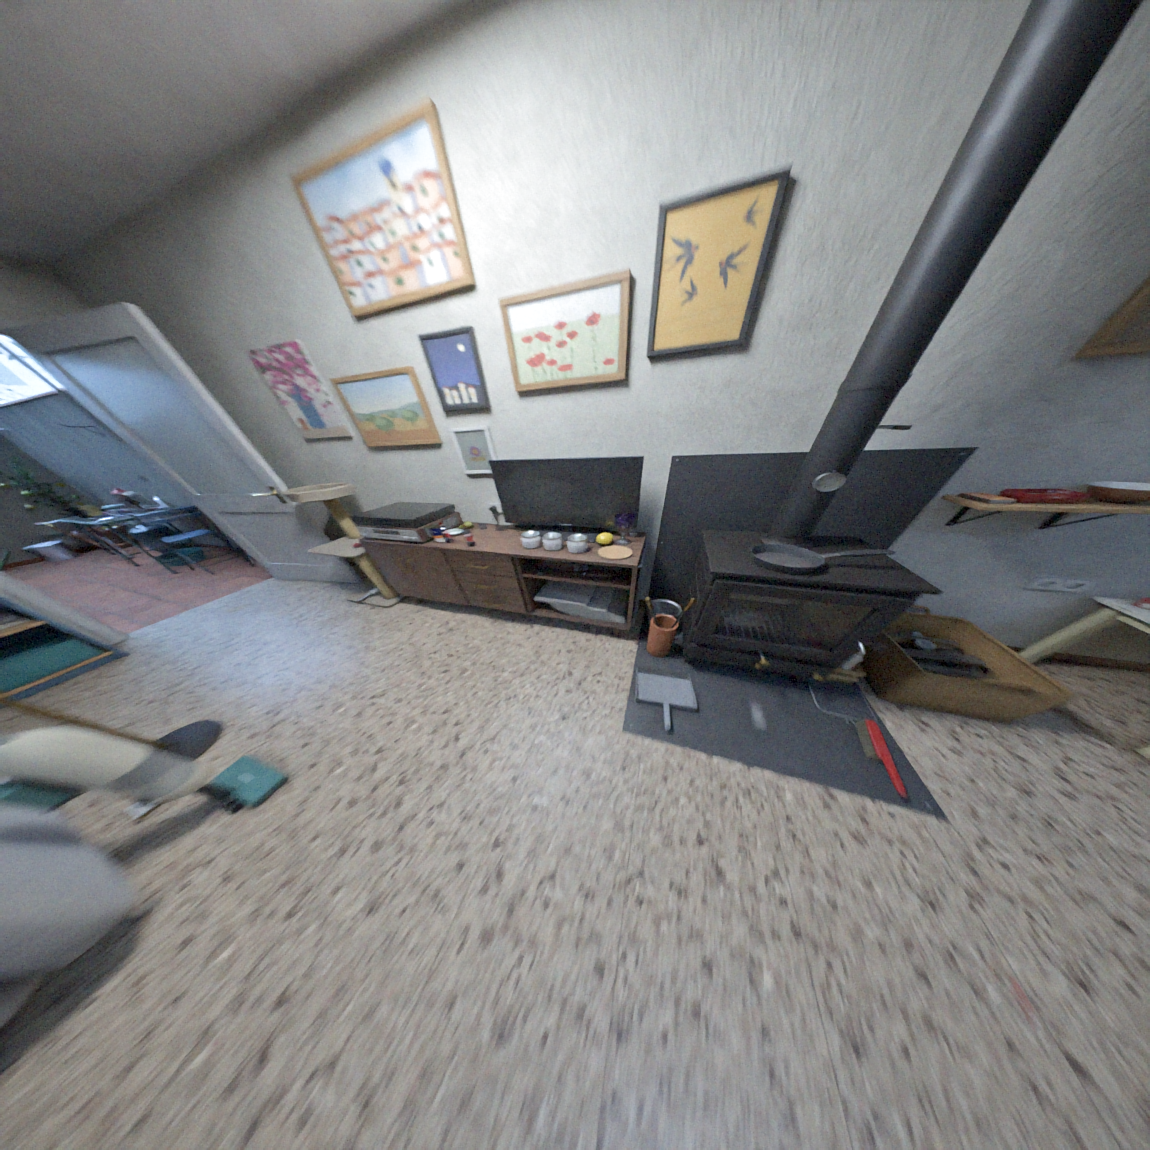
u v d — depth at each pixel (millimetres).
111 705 1346
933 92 563
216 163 966
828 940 633
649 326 904
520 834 830
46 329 1314
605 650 1485
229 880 777
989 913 654
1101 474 845
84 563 3178
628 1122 480
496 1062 532
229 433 1537
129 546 3642
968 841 763
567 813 868
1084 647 1195
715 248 764
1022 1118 466
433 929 680
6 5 609
